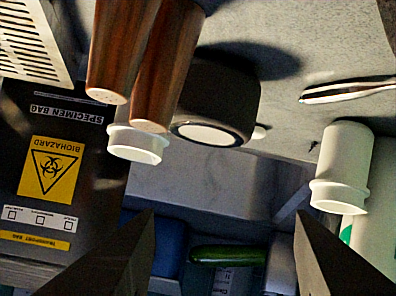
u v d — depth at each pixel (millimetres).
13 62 699
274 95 745
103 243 149
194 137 703
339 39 600
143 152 744
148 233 159
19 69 714
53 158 786
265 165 1355
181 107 660
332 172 752
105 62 526
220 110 653
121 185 790
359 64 637
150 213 161
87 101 806
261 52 653
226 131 663
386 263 768
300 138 858
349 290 132
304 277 155
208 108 652
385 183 779
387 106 715
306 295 154
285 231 1401
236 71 661
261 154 944
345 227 795
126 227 155
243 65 670
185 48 585
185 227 1501
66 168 783
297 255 162
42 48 649
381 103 711
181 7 581
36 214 775
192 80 661
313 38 607
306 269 153
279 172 1279
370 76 656
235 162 1366
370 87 652
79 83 813
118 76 526
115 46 526
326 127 778
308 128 820
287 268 1390
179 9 580
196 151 1364
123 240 150
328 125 776
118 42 526
